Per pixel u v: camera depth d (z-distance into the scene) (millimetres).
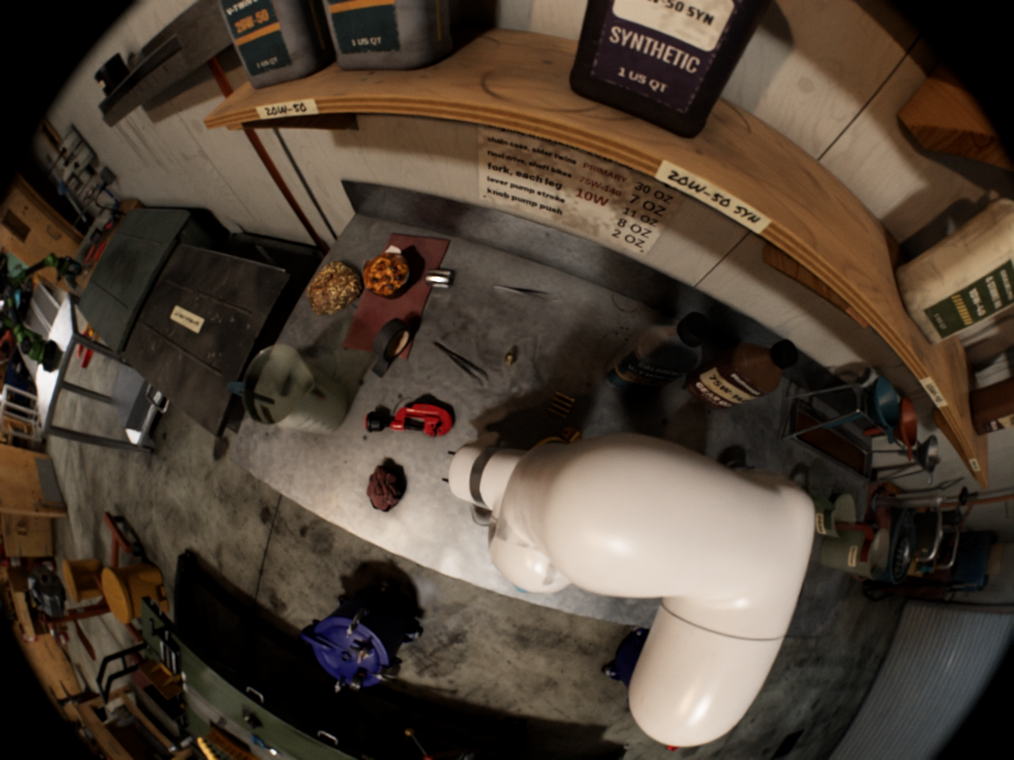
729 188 160
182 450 1291
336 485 513
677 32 94
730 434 582
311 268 770
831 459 571
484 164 427
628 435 141
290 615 1183
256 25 92
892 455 635
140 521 1144
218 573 1174
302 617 1190
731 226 368
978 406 148
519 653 1244
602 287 627
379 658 869
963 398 168
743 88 183
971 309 89
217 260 585
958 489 476
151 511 1176
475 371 573
